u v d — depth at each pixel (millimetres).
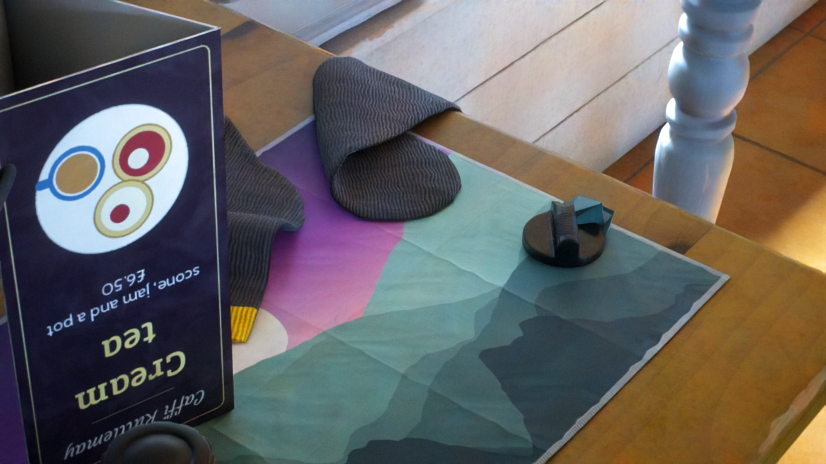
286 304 853
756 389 820
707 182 1751
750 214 2224
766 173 2302
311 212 917
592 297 870
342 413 791
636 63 2222
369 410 794
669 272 890
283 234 900
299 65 1040
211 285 735
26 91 619
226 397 781
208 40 660
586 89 2130
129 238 690
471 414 794
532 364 826
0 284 856
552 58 2017
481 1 1823
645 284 881
